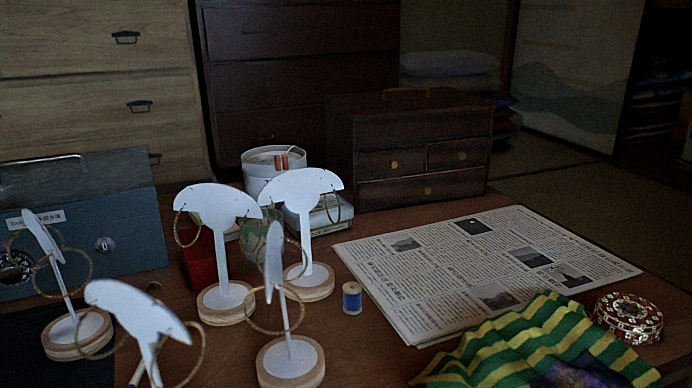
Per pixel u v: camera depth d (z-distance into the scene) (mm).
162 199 2067
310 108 2218
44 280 712
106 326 608
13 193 712
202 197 621
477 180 1010
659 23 2931
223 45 1940
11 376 560
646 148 2572
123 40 1794
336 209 871
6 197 698
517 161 2451
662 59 2437
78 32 1732
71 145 1906
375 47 2182
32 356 590
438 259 782
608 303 628
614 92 2346
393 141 919
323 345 602
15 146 1836
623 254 1576
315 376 529
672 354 577
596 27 2385
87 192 711
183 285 732
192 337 620
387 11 2140
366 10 2104
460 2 2802
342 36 2107
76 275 728
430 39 2818
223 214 621
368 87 2286
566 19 2550
